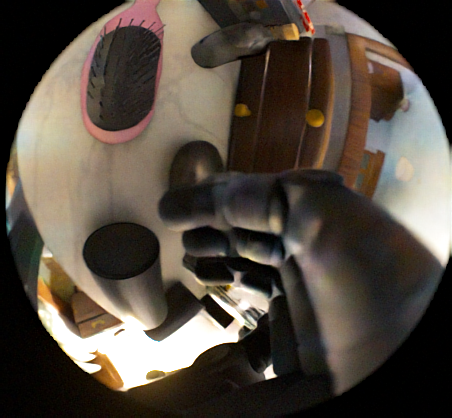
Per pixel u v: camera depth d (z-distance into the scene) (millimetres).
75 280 62
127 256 74
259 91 122
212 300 332
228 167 188
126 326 448
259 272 52
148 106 71
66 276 401
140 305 72
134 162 98
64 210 53
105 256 63
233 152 175
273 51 88
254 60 107
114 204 95
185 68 85
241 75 126
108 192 87
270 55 93
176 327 145
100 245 69
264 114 131
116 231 90
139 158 100
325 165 309
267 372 436
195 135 136
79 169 59
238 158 173
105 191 84
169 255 176
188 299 175
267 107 125
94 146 63
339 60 152
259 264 56
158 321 99
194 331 791
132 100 59
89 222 77
